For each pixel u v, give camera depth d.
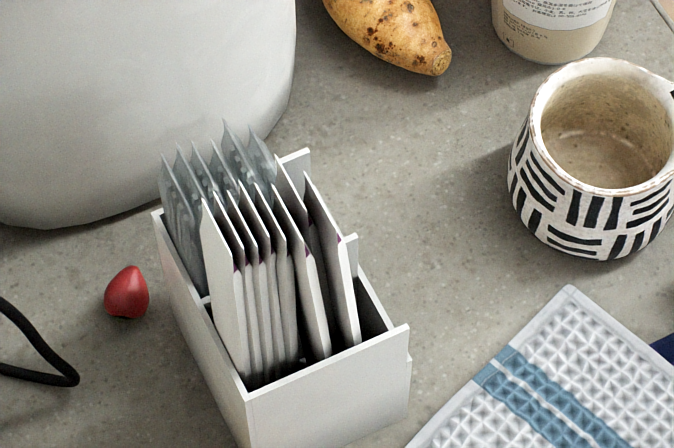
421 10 0.881
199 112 0.806
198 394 0.813
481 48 0.920
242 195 0.625
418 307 0.838
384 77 0.909
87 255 0.852
